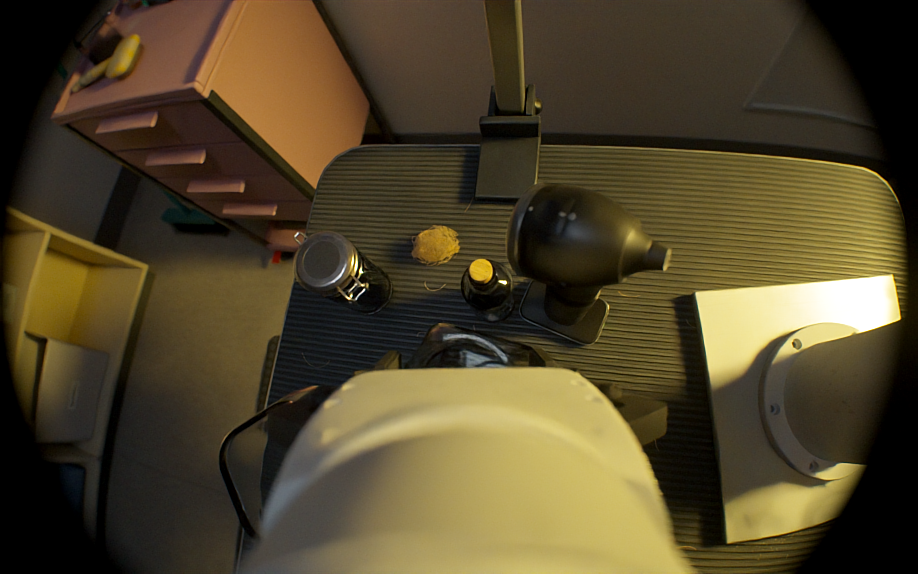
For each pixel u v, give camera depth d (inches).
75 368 46.36
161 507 47.94
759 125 39.95
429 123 49.31
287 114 29.58
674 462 11.40
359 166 16.65
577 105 42.55
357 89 40.17
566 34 33.74
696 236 13.21
